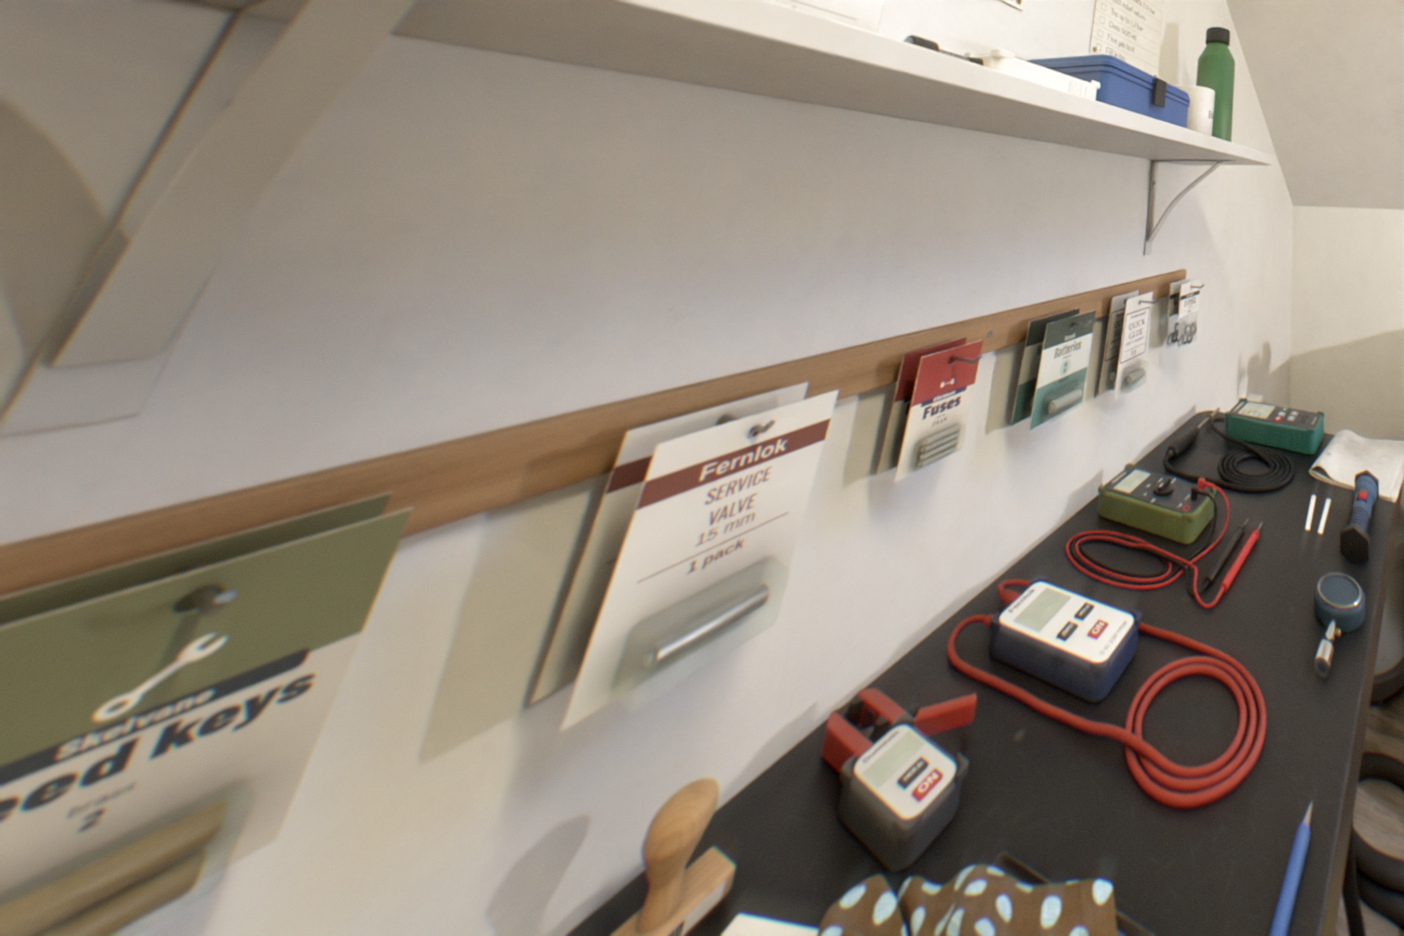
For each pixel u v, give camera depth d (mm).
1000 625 492
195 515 218
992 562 598
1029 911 297
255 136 206
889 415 498
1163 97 687
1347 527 648
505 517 295
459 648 280
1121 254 868
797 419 372
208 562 214
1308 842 351
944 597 541
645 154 355
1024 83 416
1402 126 1489
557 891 305
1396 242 1705
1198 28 1198
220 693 202
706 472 326
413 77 276
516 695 295
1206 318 1157
